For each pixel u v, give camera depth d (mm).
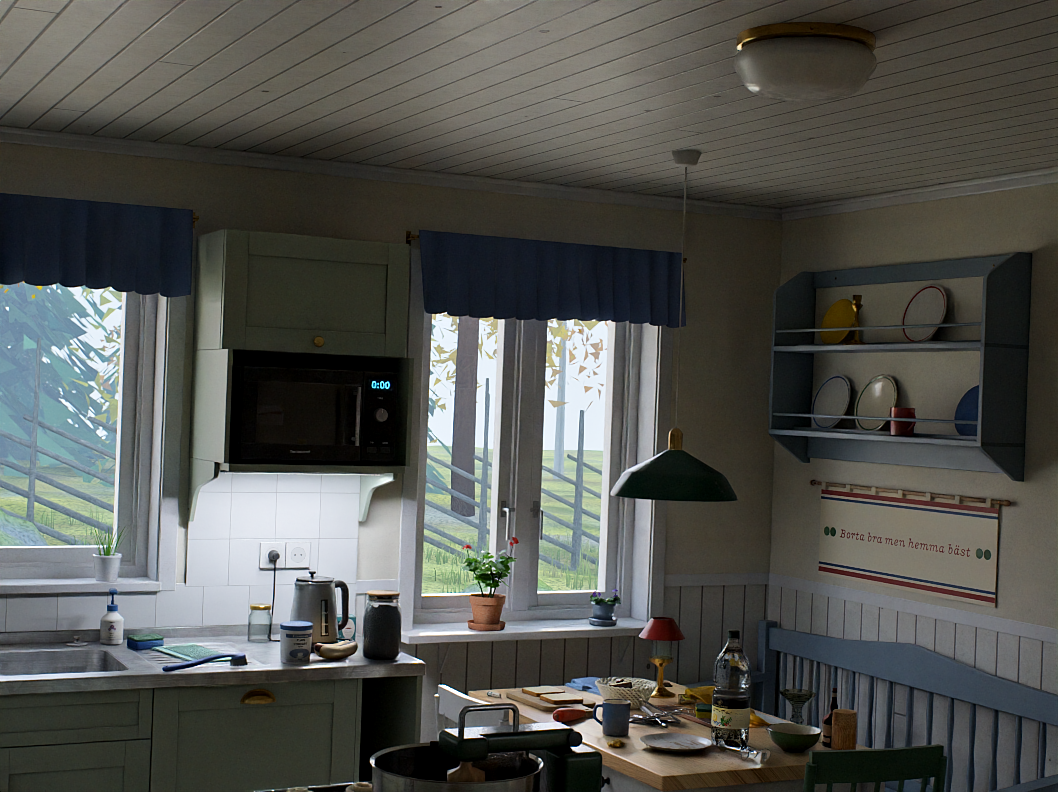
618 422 5911
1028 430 4864
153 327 5099
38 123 4674
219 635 5075
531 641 5591
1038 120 4035
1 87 4120
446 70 3692
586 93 3905
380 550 5331
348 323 4926
